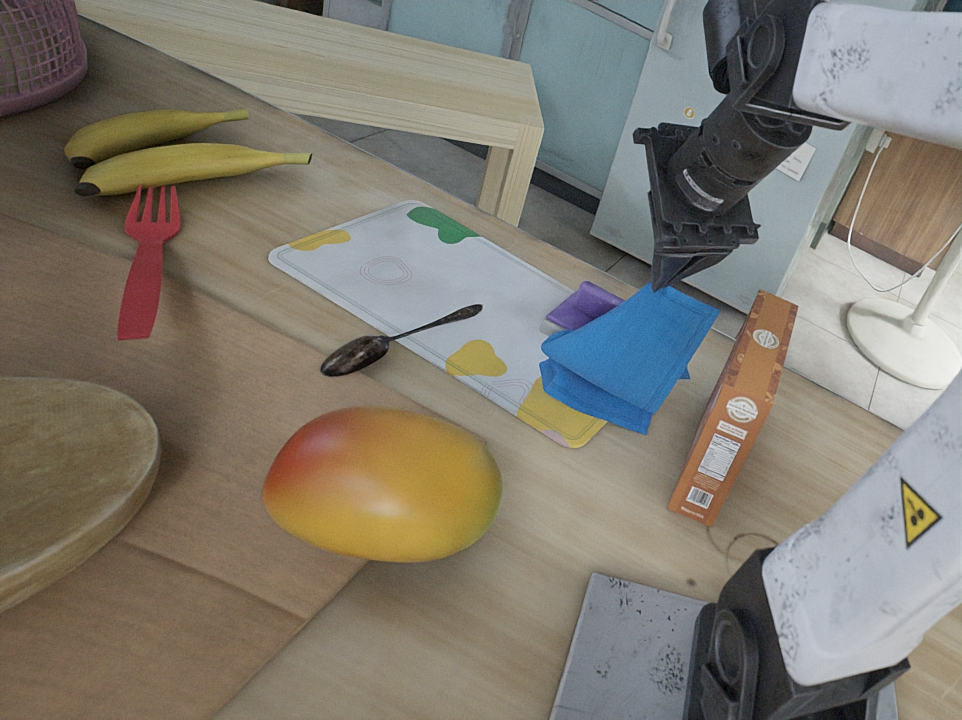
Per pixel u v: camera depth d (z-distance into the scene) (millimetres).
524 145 1665
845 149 1794
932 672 547
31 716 385
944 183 2590
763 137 459
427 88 1610
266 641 416
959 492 276
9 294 540
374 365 586
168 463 474
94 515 419
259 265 629
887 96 339
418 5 2130
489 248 750
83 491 426
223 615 421
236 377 533
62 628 407
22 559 400
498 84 1752
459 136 1605
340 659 423
